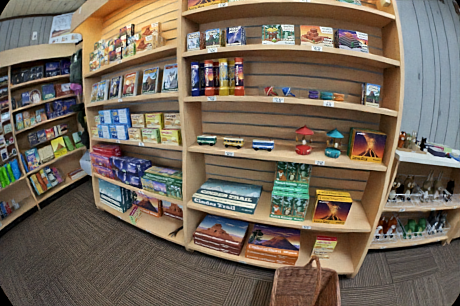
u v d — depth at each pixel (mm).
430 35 609
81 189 1964
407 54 801
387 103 746
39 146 1575
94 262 978
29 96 1256
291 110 1024
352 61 776
